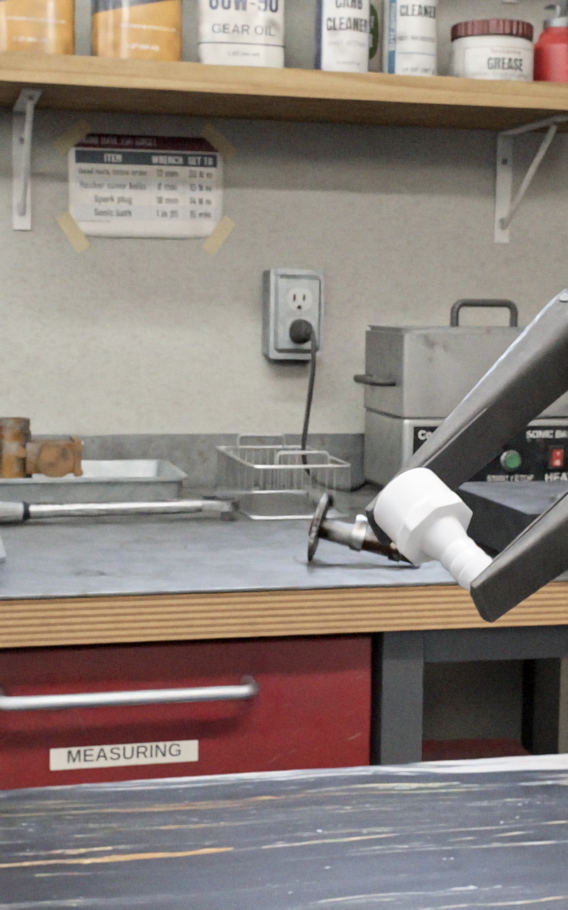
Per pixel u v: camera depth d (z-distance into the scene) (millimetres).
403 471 565
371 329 1889
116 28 1698
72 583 1278
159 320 1920
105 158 1883
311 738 1345
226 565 1375
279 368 1966
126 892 950
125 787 1150
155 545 1479
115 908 925
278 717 1335
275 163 1940
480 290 2026
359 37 1750
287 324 1897
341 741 1352
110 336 1906
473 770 1206
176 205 1911
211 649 1314
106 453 1907
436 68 1802
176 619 1263
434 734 2066
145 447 1919
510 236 2030
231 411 1954
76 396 1902
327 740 1349
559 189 2042
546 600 1347
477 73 1800
